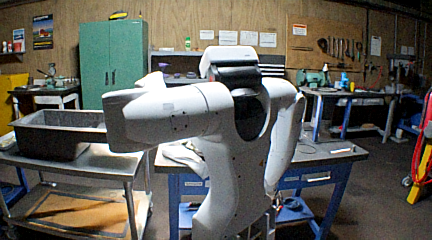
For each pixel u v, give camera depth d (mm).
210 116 353
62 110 1302
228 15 3007
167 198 1903
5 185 1520
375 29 2911
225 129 375
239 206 414
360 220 1307
